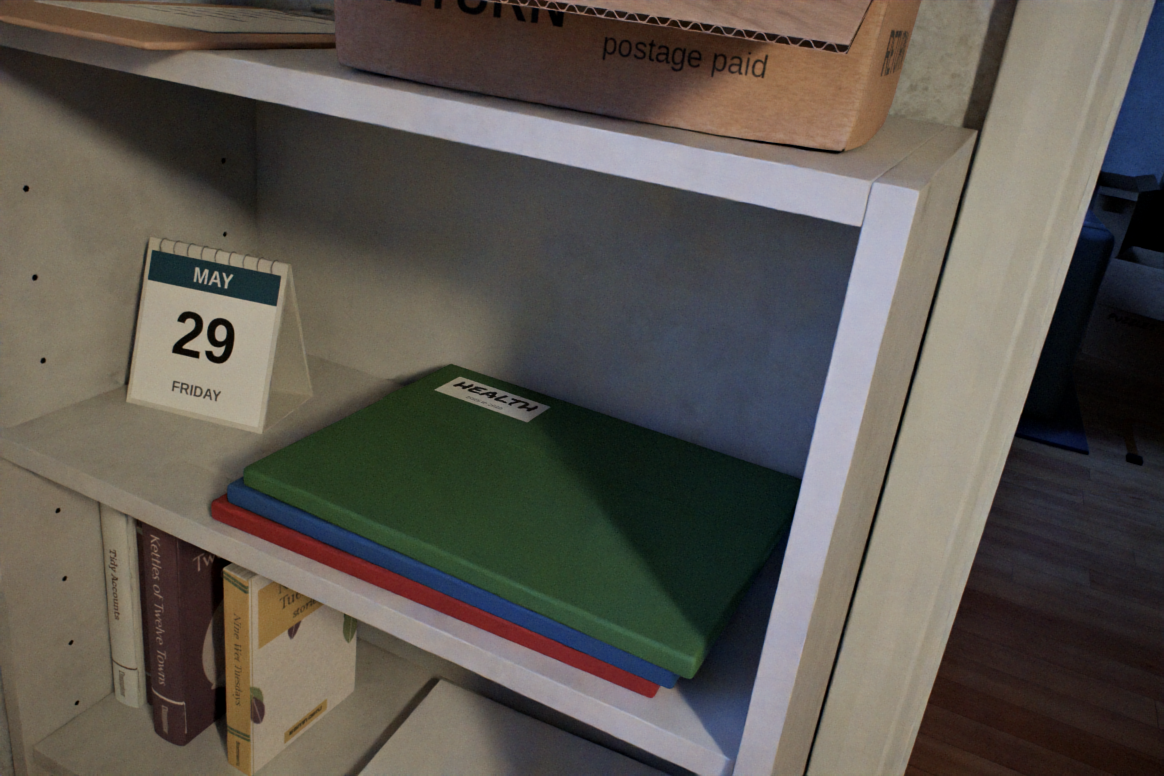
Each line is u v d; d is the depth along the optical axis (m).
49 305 0.697
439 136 0.438
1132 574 2.022
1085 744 1.512
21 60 0.630
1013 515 2.206
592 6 0.330
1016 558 2.026
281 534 0.590
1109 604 1.902
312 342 0.880
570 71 0.438
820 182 0.368
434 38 0.459
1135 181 4.258
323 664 0.837
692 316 0.703
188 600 0.766
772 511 0.625
